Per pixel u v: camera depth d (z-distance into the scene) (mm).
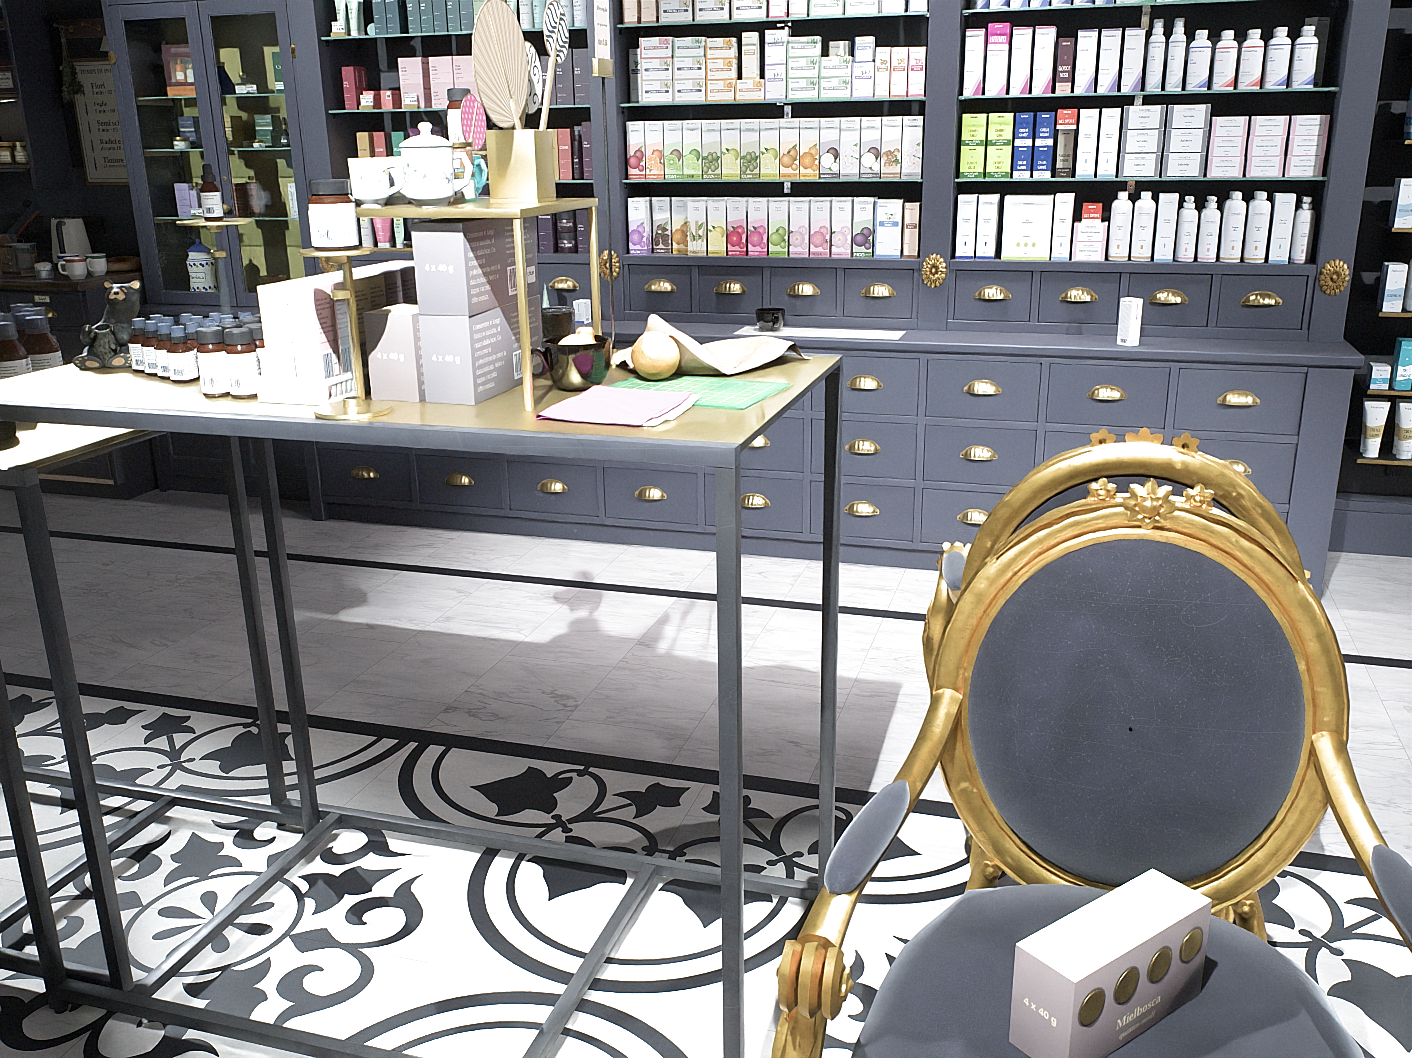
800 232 4165
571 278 4425
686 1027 2040
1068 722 1512
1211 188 3999
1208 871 1506
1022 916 1493
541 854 2468
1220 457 3737
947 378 3908
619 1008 2087
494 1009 2089
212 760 2944
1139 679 1481
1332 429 3610
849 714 3126
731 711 1530
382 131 4792
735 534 1458
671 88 4159
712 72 4104
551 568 4214
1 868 2518
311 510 4769
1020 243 3969
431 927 2309
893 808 1405
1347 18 3540
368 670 3428
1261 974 1390
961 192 4193
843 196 4350
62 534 4661
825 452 2042
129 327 2017
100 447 1939
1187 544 1474
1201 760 1473
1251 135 3692
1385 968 2157
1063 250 3935
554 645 3577
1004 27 3800
